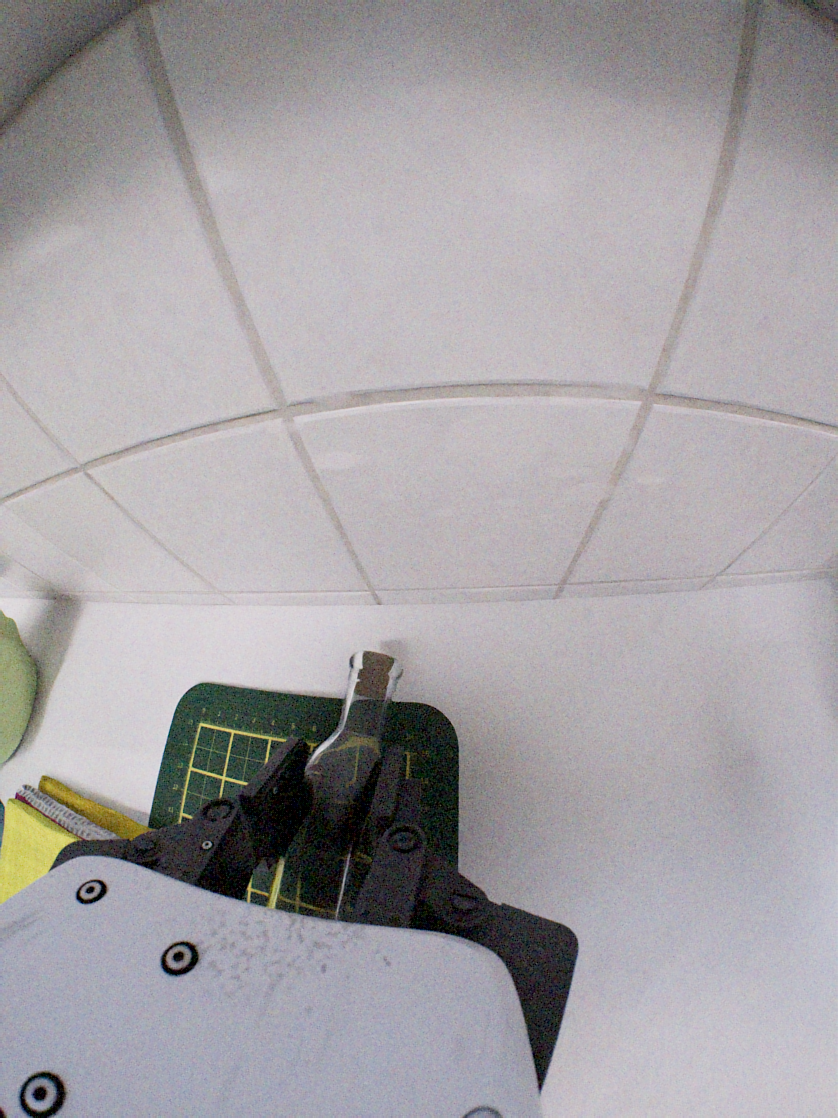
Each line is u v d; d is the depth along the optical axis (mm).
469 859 107
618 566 146
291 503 110
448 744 134
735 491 98
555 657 156
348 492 107
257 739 138
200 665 166
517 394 76
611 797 115
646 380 68
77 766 124
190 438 84
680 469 92
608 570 149
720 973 57
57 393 59
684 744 122
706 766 114
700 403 72
